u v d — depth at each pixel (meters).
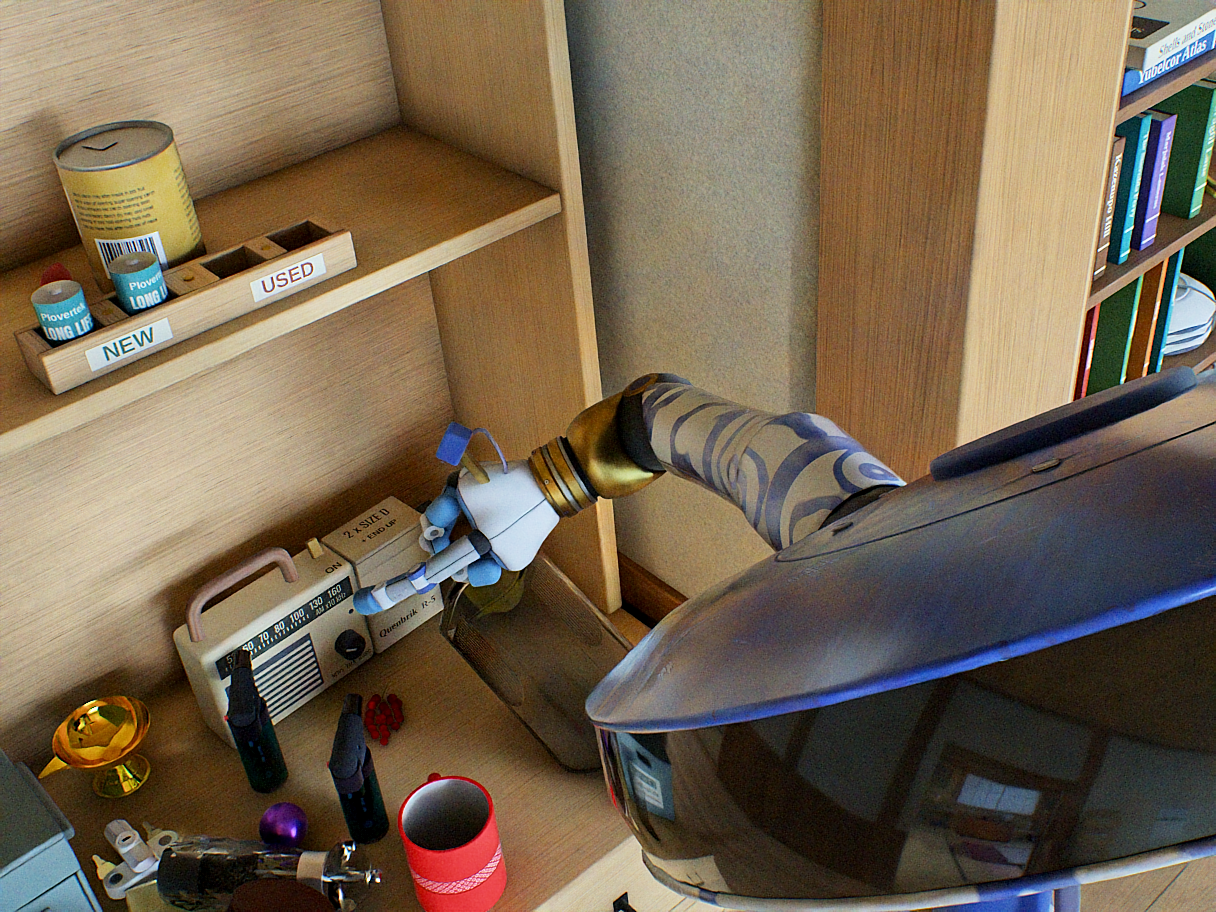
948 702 0.219
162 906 1.147
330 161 1.219
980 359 0.920
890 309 0.941
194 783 1.264
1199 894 2.105
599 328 1.270
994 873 0.220
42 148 1.066
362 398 1.388
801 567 0.304
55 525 1.211
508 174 1.162
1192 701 0.202
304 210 1.135
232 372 1.270
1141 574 0.209
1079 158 0.897
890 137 0.871
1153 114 1.827
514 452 1.408
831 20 0.866
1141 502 0.226
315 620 1.299
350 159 1.219
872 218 0.916
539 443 1.355
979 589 0.228
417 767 1.257
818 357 1.024
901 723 0.224
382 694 1.340
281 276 0.997
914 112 0.847
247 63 1.152
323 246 1.011
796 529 0.728
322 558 1.318
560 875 1.145
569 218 1.136
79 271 1.074
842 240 0.948
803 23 0.901
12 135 1.046
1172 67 1.749
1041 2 0.791
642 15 1.024
